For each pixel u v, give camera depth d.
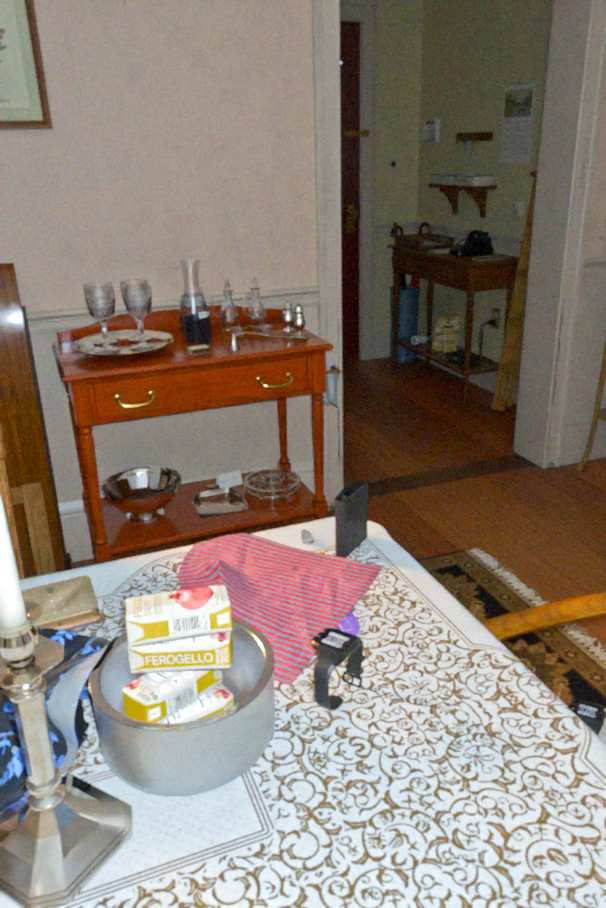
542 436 3.359
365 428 3.926
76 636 1.010
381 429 3.906
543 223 3.137
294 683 0.933
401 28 4.512
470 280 3.911
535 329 3.289
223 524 2.459
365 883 0.684
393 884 0.682
